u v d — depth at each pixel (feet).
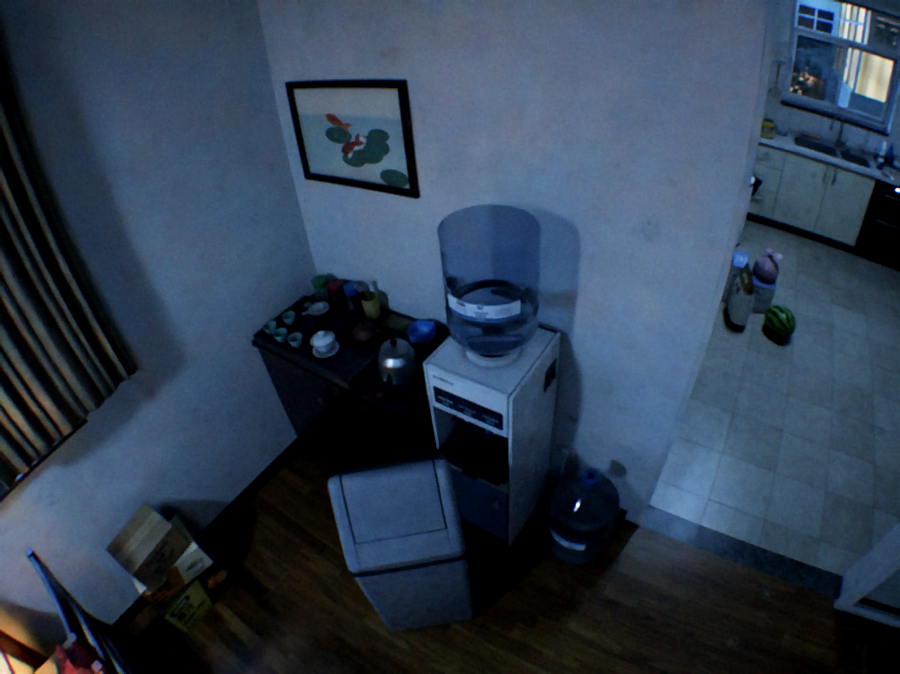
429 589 4.896
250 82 5.109
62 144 3.495
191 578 5.532
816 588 5.451
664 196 3.827
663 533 6.532
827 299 10.410
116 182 4.165
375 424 5.801
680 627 5.439
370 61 4.504
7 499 3.768
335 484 4.322
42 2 2.680
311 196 6.277
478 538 6.744
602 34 3.263
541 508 7.050
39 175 3.213
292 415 7.262
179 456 5.936
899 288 10.653
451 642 5.597
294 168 6.122
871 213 10.864
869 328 9.498
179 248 5.127
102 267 4.335
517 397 4.643
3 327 3.228
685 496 6.953
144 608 5.776
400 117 4.731
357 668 5.338
